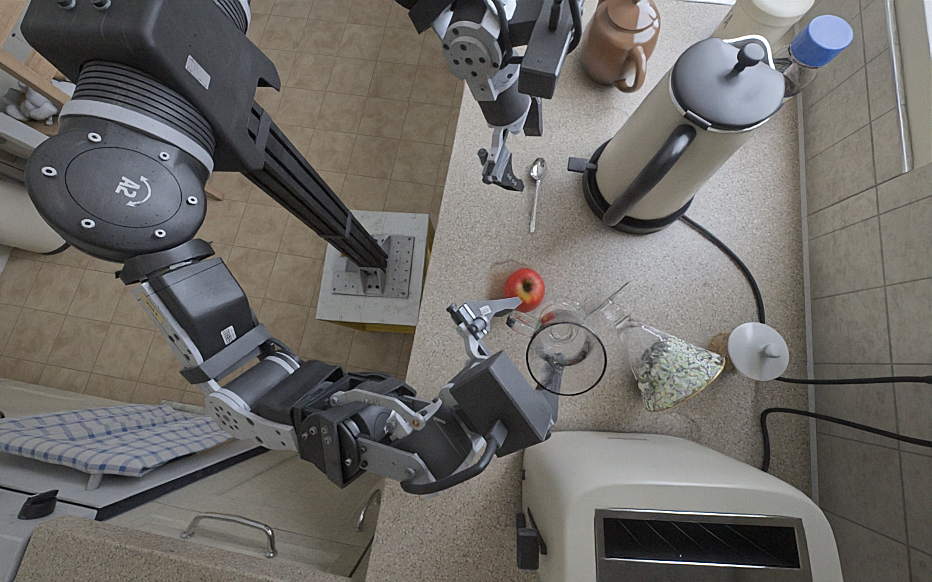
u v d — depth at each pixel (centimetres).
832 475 44.0
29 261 157.5
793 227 53.9
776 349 41.0
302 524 67.1
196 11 29.4
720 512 29.1
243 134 35.9
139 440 70.8
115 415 84.1
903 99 43.2
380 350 142.7
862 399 42.0
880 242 42.7
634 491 29.7
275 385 34.9
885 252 42.0
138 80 27.6
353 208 157.2
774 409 45.9
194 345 30.7
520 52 62.9
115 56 26.6
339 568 56.1
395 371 140.6
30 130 112.2
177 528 60.4
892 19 45.8
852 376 43.5
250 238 155.9
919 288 38.1
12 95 144.1
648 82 60.5
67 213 24.3
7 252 157.6
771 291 51.8
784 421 47.9
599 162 52.4
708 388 49.2
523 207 56.3
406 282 98.6
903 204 40.9
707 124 34.0
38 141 114.5
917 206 39.5
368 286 97.5
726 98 34.0
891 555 36.9
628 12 50.1
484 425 24.6
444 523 46.7
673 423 48.3
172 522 61.1
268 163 43.8
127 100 27.0
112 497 61.0
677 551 30.1
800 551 28.2
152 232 27.5
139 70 27.6
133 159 27.0
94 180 25.3
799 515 28.8
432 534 46.5
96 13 25.6
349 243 73.7
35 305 152.7
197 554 48.2
